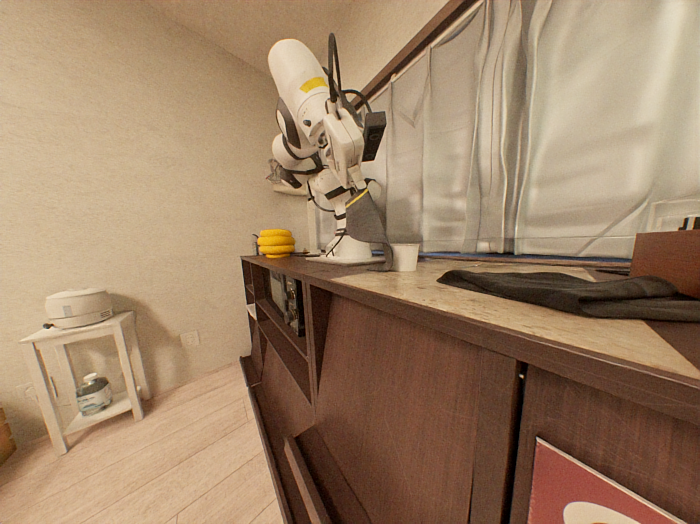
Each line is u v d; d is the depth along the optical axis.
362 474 0.253
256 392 0.808
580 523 0.111
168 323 0.859
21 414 0.628
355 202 0.342
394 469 0.217
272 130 1.100
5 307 0.594
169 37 0.789
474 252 0.508
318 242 1.137
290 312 0.479
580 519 0.111
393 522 0.210
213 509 0.465
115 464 0.567
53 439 0.584
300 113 0.286
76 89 0.649
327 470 0.285
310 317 0.347
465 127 0.520
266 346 0.876
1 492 0.507
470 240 0.500
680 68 0.270
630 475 0.105
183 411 0.745
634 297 0.142
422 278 0.269
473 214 0.489
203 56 0.867
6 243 0.587
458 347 0.180
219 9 0.762
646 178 0.294
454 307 0.148
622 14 0.306
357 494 0.255
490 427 0.125
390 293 0.194
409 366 0.218
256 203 1.072
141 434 0.657
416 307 0.156
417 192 0.649
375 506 0.231
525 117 0.435
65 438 0.606
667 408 0.072
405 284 0.233
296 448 0.303
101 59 0.679
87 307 0.617
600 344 0.092
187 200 0.869
